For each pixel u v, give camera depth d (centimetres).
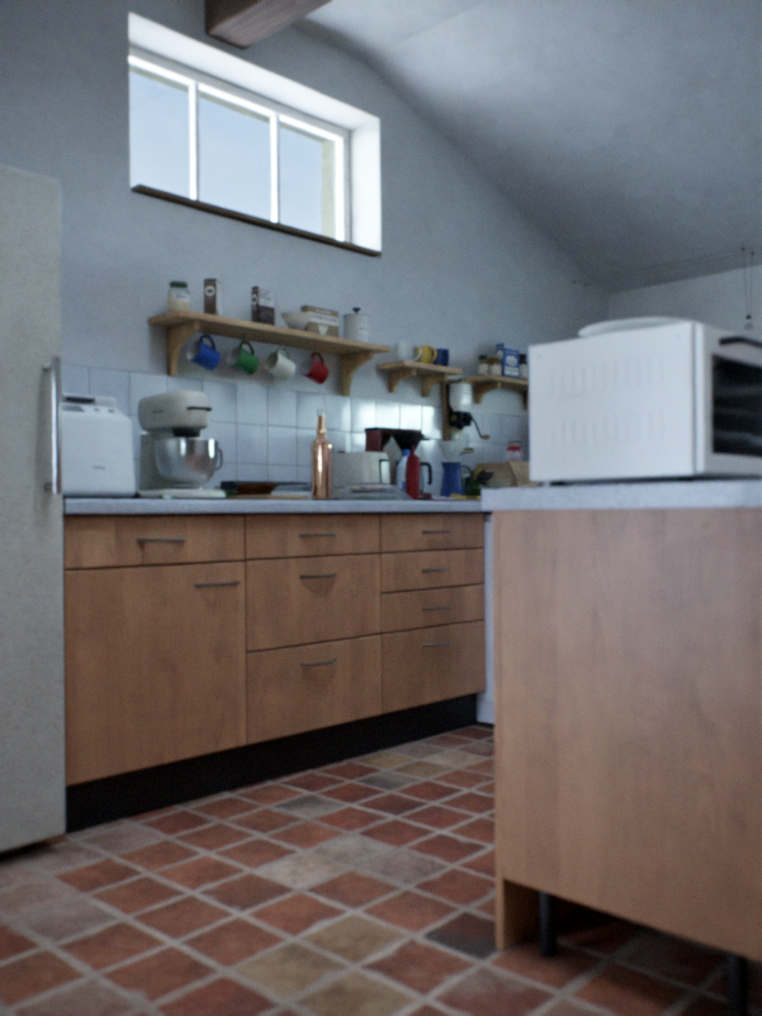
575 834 172.1
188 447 291.3
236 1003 165.0
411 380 436.3
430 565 353.5
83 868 228.9
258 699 294.4
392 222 427.8
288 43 384.1
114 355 326.3
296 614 305.9
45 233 237.8
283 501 298.2
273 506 294.8
